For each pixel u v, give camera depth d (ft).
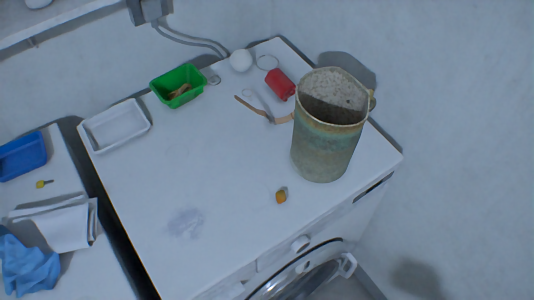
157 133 3.361
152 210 2.935
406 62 3.086
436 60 2.814
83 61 3.459
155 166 3.165
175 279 2.636
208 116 3.491
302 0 3.872
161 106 3.542
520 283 2.976
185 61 4.240
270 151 3.294
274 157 3.260
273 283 3.399
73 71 3.463
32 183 3.018
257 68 3.873
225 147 3.301
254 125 3.449
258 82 3.759
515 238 2.850
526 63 2.197
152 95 3.618
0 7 2.125
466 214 3.236
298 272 3.438
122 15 3.384
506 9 2.152
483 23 2.335
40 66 3.211
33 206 2.898
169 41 3.918
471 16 2.388
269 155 3.270
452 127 2.969
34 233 2.620
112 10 3.288
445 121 3.006
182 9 3.737
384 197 4.220
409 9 2.806
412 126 3.363
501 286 3.193
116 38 3.513
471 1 2.335
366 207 3.751
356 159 3.279
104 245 2.751
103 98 3.899
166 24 3.749
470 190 3.081
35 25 2.017
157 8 3.305
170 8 3.646
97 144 3.262
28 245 2.572
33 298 2.484
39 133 3.195
